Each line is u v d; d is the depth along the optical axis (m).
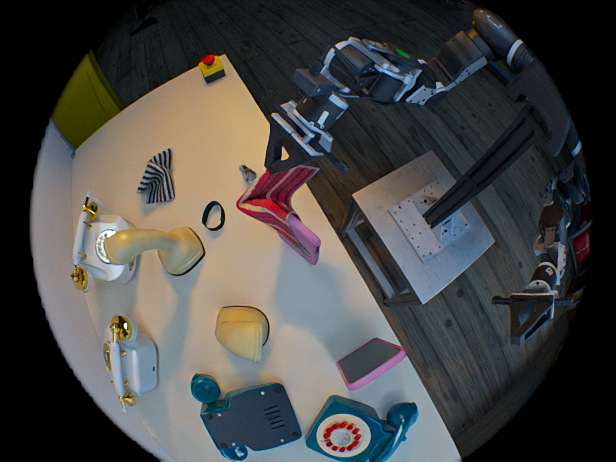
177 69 1.813
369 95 0.372
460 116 1.653
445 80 0.417
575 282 1.209
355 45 0.293
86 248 0.481
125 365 0.404
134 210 0.631
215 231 0.615
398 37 1.942
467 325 1.227
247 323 0.362
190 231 0.587
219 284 0.577
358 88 0.337
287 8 2.098
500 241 1.371
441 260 0.867
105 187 0.655
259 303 0.566
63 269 0.486
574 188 0.297
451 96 1.714
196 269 0.587
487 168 0.520
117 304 0.552
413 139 1.572
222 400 0.466
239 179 0.656
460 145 1.572
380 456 0.358
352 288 0.577
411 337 1.221
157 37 2.059
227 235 0.612
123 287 0.567
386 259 1.346
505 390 1.064
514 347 1.160
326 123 0.348
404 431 0.381
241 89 0.753
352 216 1.054
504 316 1.230
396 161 1.520
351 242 1.264
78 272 0.437
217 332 0.386
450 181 0.960
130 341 0.427
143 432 0.403
